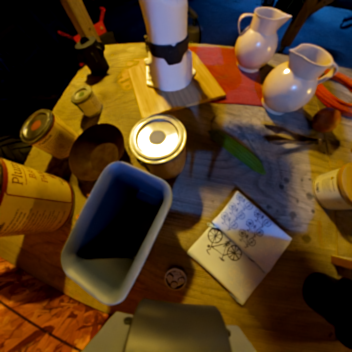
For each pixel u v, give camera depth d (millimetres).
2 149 911
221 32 2152
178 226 318
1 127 1950
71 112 463
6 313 193
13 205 198
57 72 2231
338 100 354
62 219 317
